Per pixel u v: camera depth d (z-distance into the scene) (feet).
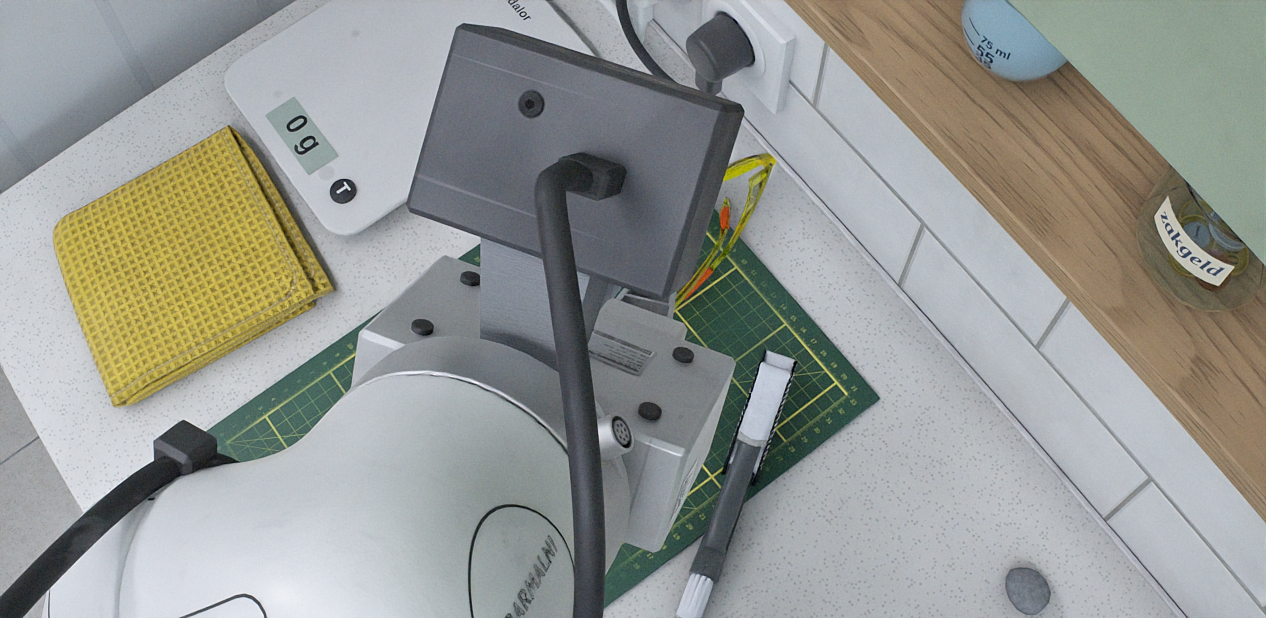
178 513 0.947
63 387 2.927
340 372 2.924
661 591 2.739
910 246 2.822
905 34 2.473
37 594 0.867
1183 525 2.485
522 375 1.070
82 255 2.990
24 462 5.945
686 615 2.666
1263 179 0.786
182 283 2.958
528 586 0.928
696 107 1.022
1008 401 2.843
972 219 2.535
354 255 3.043
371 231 3.066
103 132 3.185
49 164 3.154
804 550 2.767
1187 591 2.614
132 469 2.851
